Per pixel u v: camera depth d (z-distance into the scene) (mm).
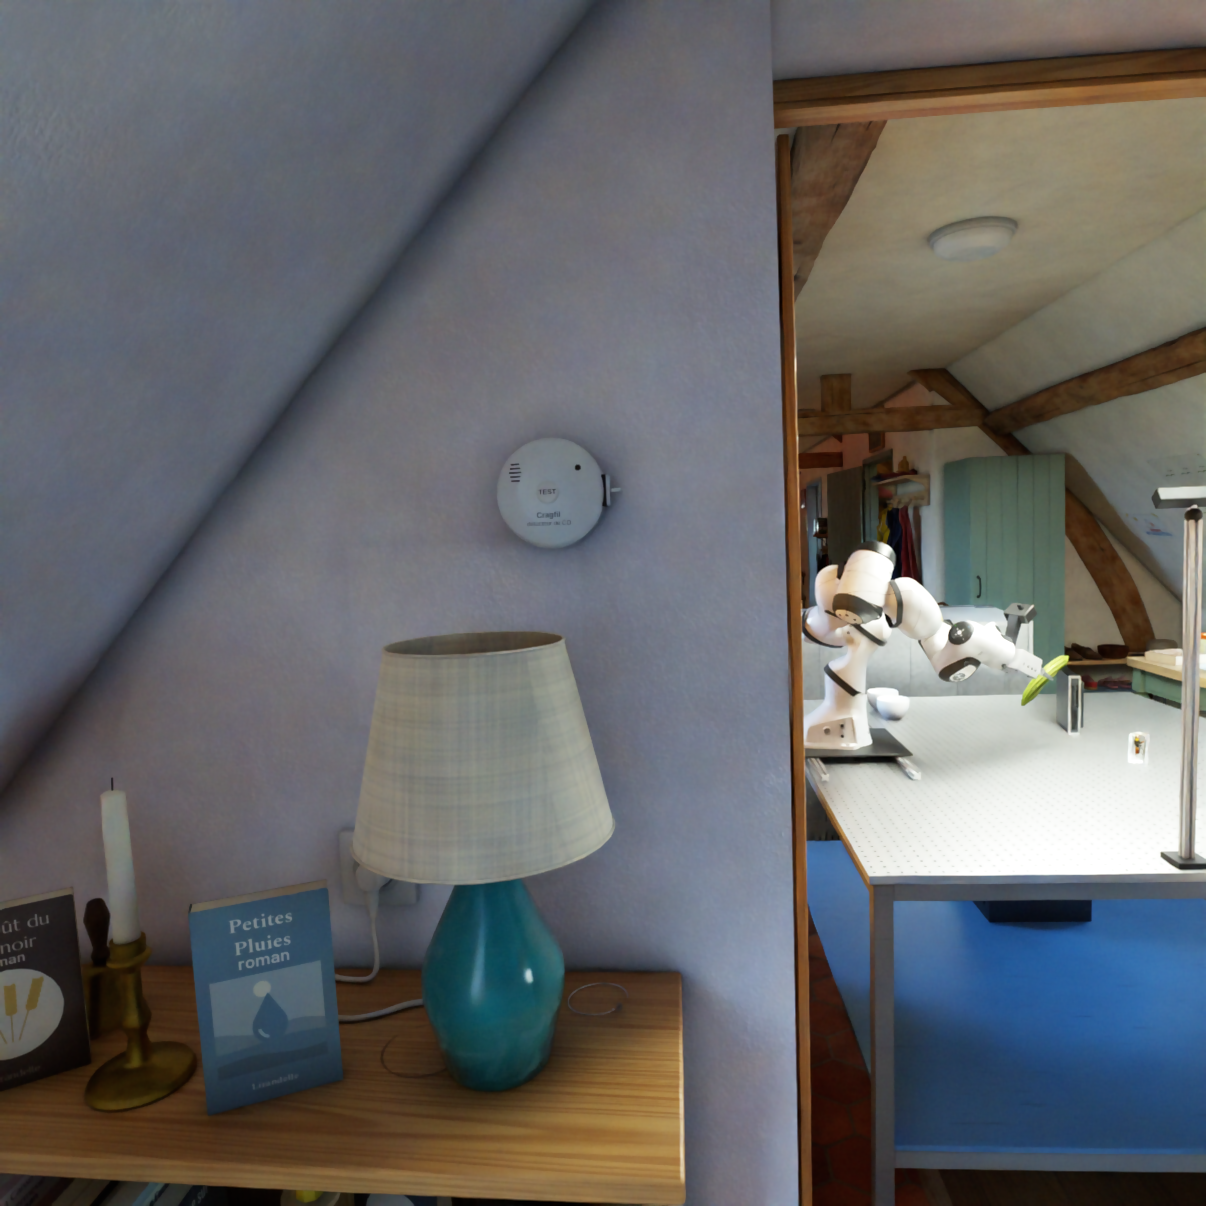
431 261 811
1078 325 3977
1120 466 4760
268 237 627
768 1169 859
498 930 655
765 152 773
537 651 625
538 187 795
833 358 5138
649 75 776
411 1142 608
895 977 2104
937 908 2474
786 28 961
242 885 887
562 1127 618
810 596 11121
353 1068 699
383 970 861
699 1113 861
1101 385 4093
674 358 797
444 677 600
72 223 473
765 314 785
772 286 783
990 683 3255
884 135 2224
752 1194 863
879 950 1496
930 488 5776
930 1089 1674
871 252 3178
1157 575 5547
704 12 767
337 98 582
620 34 775
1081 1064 1725
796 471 1192
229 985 645
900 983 2075
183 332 623
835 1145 1831
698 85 773
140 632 873
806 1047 1265
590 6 774
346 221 696
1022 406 4978
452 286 811
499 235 802
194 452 752
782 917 834
